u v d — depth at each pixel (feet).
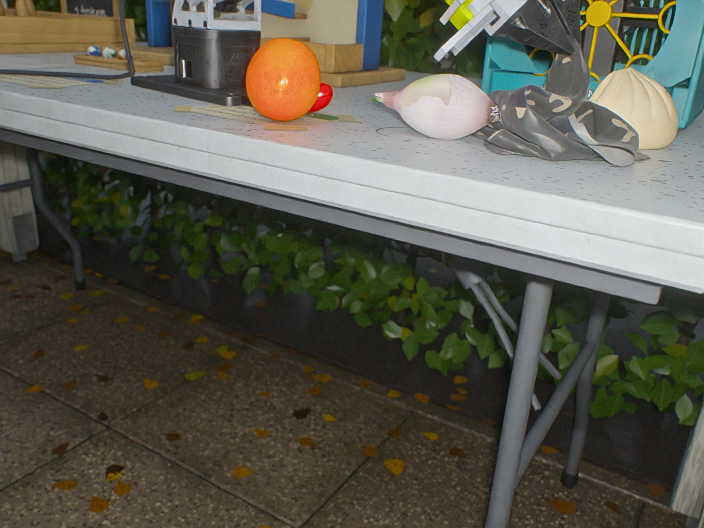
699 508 3.684
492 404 4.947
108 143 2.146
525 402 2.152
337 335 5.847
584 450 4.480
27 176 6.783
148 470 4.065
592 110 1.901
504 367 5.481
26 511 3.690
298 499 3.901
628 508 3.987
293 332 5.854
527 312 2.043
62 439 4.299
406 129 2.086
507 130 1.860
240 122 2.034
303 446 4.372
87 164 6.955
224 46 2.455
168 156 2.011
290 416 4.682
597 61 2.510
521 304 6.707
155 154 2.040
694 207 1.377
